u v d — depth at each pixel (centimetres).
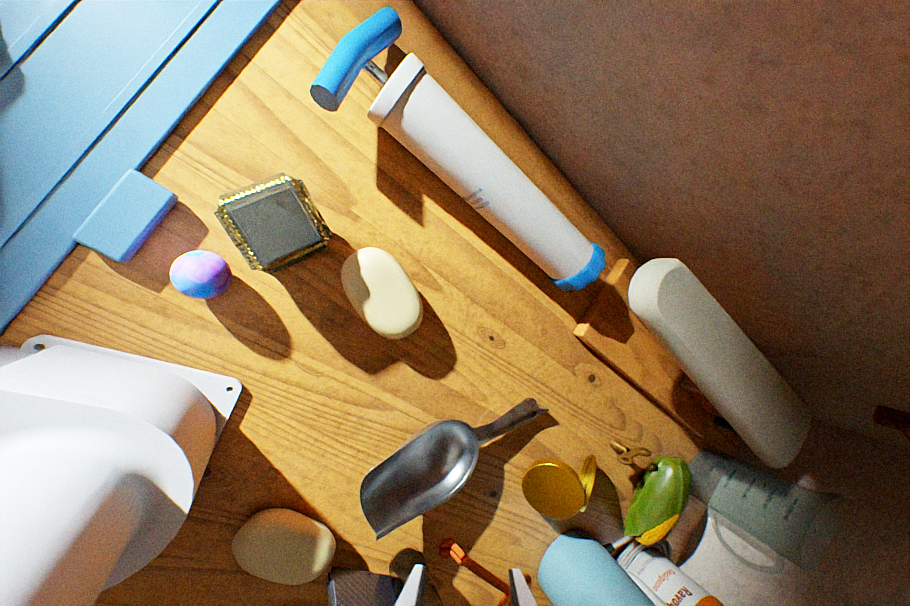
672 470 48.2
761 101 21.0
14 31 19.2
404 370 33.0
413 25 28.4
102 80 20.9
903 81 16.8
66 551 13.3
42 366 19.1
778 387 42.6
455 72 30.5
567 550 44.3
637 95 25.1
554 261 32.9
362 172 28.5
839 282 30.0
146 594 26.8
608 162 32.6
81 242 21.0
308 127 26.4
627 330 43.3
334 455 31.4
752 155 24.3
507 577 43.5
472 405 37.0
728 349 36.3
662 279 29.9
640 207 35.7
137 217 21.9
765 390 41.3
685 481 47.3
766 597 52.0
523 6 23.9
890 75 16.9
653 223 36.8
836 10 16.0
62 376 19.0
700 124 24.4
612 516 50.9
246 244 21.4
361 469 32.7
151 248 23.6
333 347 29.8
